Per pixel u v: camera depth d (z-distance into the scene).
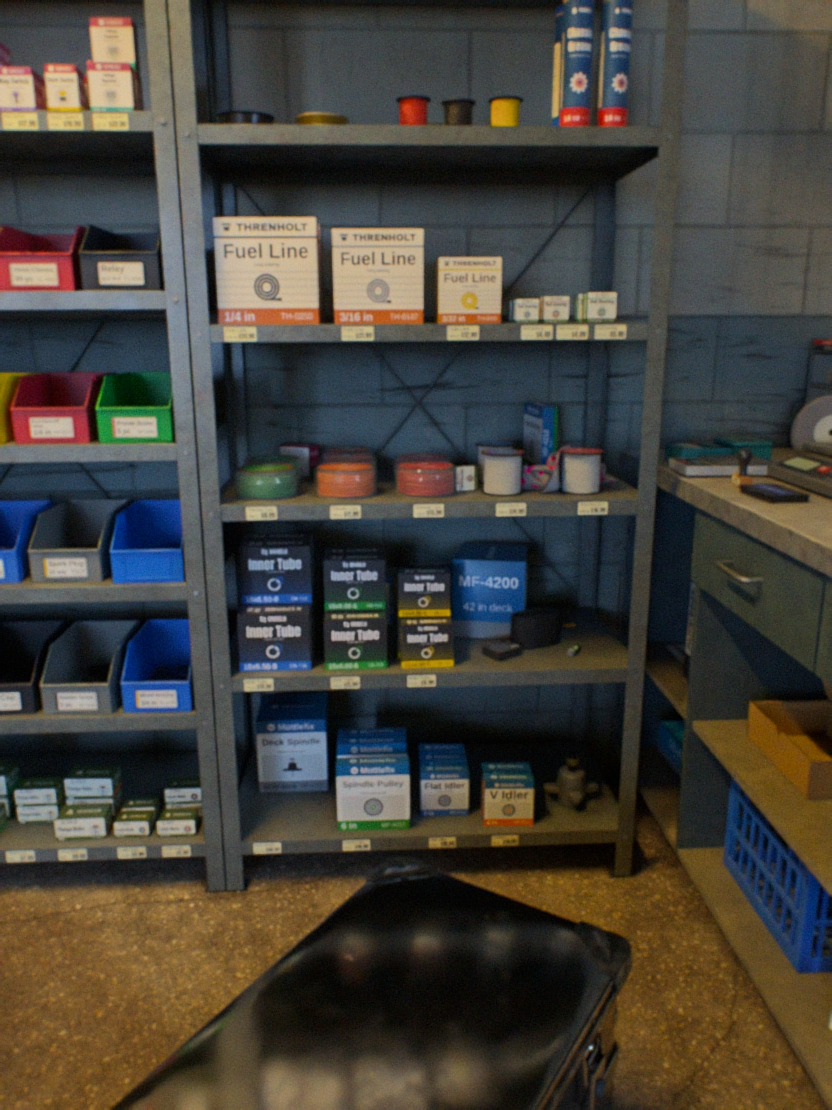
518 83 1.956
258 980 1.169
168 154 1.546
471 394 2.123
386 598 2.109
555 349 2.107
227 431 2.069
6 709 1.818
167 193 1.562
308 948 1.230
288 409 2.110
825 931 1.635
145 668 1.982
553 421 1.979
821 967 1.527
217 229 1.615
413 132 1.560
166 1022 1.559
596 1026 1.116
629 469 2.092
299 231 1.621
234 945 1.754
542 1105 0.987
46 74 1.532
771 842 1.623
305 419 2.118
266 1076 1.018
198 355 1.635
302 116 1.599
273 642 1.821
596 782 2.139
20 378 1.724
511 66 1.946
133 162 1.941
